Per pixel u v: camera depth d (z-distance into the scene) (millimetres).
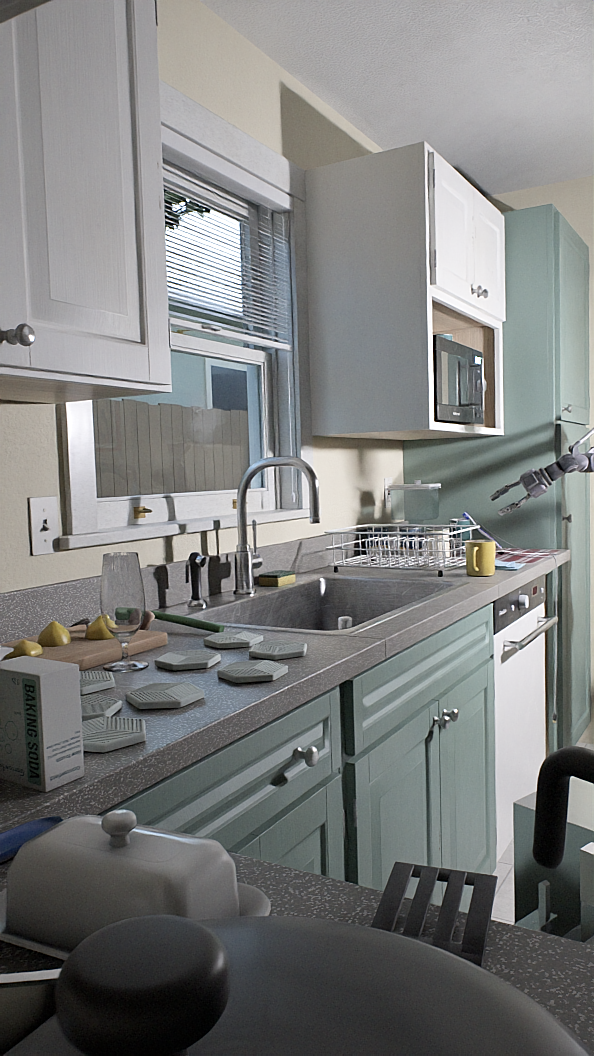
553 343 2839
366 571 2417
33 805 759
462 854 1958
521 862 1681
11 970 505
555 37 2221
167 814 987
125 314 1310
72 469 1620
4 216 1098
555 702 2921
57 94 1180
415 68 2370
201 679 1206
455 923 528
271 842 1185
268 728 1174
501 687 2266
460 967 143
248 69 2189
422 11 2074
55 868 521
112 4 1277
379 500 2969
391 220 2299
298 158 2429
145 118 1346
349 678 1327
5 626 1475
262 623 2020
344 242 2377
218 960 111
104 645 1365
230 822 1092
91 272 1243
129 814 540
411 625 1569
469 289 2527
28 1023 154
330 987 133
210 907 508
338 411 2430
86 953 112
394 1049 118
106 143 1269
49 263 1170
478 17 2110
